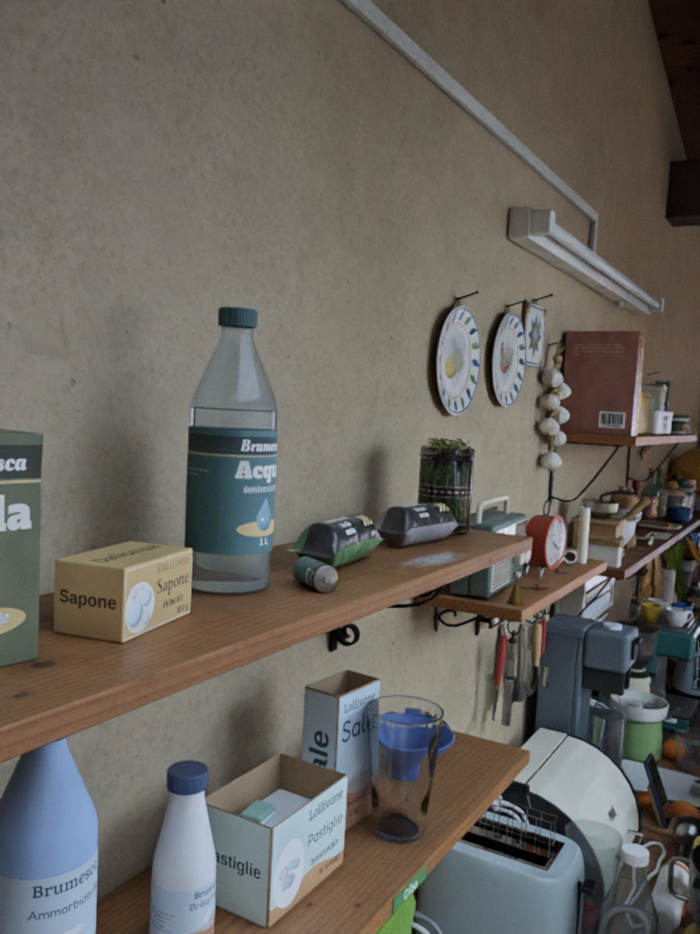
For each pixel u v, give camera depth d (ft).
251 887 2.570
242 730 3.271
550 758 5.810
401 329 4.142
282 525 3.384
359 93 3.596
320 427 3.569
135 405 2.608
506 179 5.200
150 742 2.813
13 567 1.718
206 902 2.355
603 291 7.276
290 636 2.179
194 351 2.823
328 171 3.445
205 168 2.788
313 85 3.294
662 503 9.302
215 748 3.131
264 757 3.423
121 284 2.514
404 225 4.071
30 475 1.729
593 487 7.896
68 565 1.955
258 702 3.349
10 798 1.998
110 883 2.705
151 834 2.858
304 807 2.672
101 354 2.471
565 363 6.521
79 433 2.424
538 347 5.955
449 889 4.479
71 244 2.338
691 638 7.803
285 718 3.536
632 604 9.175
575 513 7.409
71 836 1.999
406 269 4.133
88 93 2.340
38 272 2.251
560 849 4.533
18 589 1.732
